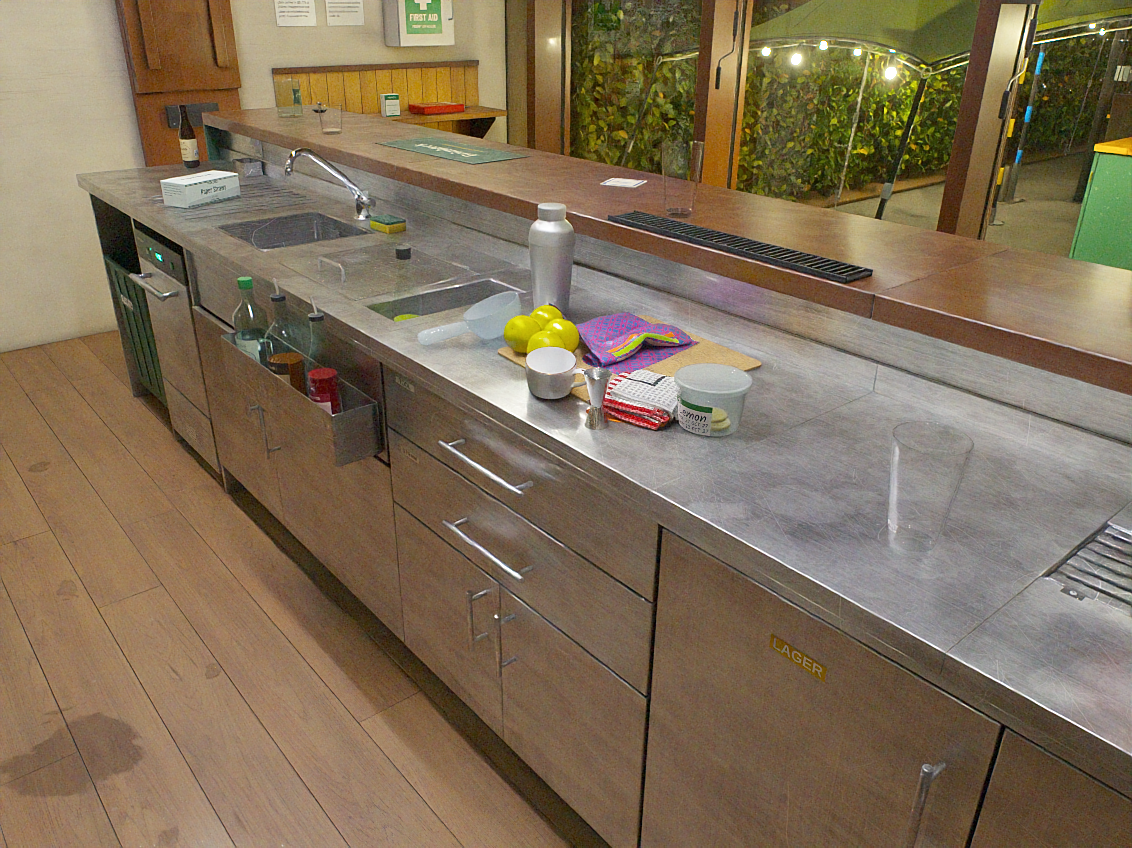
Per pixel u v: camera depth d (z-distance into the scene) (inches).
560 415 56.43
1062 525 45.19
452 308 81.90
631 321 71.02
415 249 92.55
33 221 157.87
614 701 57.79
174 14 157.50
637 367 63.24
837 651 42.08
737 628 47.06
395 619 82.82
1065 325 50.90
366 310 74.75
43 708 81.66
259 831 69.94
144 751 77.18
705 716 51.18
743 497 47.40
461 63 200.52
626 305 76.67
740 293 67.48
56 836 69.33
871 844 43.76
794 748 46.16
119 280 131.18
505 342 68.20
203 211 107.84
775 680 45.89
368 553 83.58
